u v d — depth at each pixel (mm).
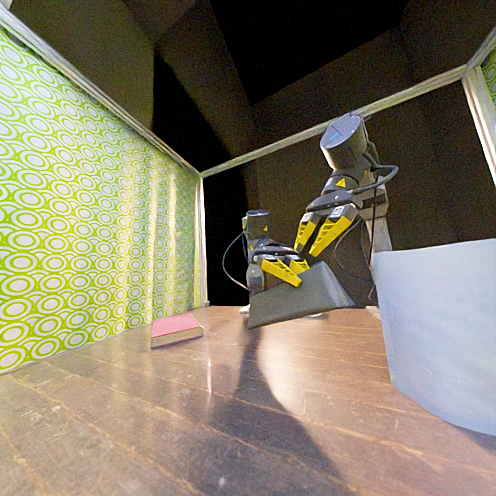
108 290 534
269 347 375
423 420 178
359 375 258
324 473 139
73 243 475
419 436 162
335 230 250
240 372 288
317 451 156
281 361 313
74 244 477
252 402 220
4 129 389
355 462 145
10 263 367
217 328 535
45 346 403
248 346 388
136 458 161
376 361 291
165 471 148
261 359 326
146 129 709
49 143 448
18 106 411
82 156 522
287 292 270
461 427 168
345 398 215
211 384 262
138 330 576
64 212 462
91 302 491
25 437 193
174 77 1607
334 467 142
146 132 706
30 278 392
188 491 133
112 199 585
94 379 300
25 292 383
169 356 367
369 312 587
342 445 159
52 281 425
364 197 483
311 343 379
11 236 374
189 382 271
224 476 142
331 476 136
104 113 600
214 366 313
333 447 158
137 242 656
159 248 748
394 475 134
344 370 273
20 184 395
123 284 585
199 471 147
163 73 1471
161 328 484
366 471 138
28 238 395
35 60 446
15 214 382
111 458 163
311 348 355
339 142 241
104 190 567
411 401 203
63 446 179
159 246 749
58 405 241
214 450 163
